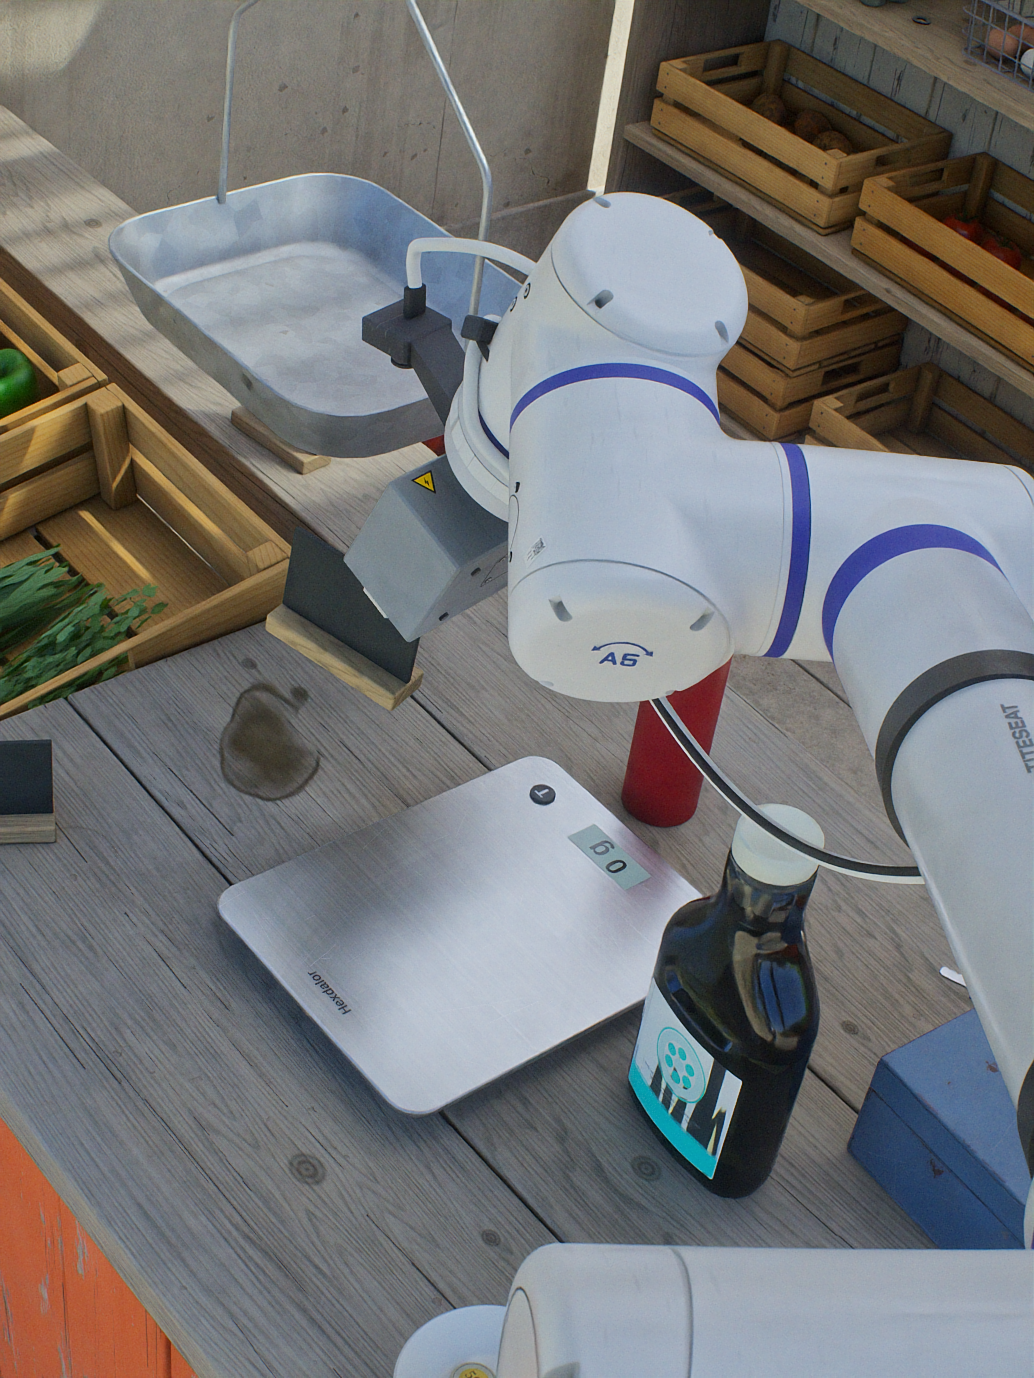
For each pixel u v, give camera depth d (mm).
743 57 3376
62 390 1833
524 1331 488
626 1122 1323
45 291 2038
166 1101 1292
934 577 895
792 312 3247
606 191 3462
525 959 1378
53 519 1856
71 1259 1377
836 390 3532
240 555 1748
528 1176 1282
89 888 1420
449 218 3623
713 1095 1239
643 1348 454
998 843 729
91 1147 1258
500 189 3659
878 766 842
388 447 1401
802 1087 1360
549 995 1357
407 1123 1302
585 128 3700
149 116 3098
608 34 3598
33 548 1830
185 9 3022
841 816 1563
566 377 993
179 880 1437
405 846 1444
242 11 1449
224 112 1508
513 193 3684
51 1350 1512
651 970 1383
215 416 1888
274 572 1647
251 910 1382
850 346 3361
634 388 982
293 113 3271
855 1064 1380
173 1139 1271
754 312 3433
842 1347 459
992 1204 1214
